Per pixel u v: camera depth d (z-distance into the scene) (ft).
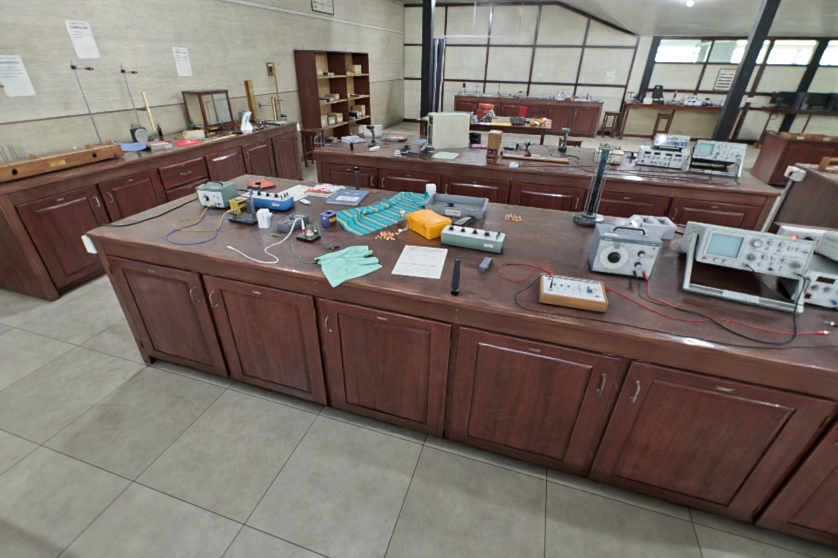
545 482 5.895
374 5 29.245
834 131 29.669
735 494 5.026
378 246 6.294
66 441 6.359
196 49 15.511
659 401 4.702
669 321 4.612
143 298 6.926
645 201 10.409
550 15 31.656
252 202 7.000
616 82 32.391
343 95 25.107
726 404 4.453
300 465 6.064
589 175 10.529
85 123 12.205
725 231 5.018
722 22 26.513
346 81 24.645
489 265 5.717
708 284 5.407
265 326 6.271
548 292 4.856
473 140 14.245
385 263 5.778
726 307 4.902
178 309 6.764
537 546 5.115
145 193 11.723
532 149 13.447
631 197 10.467
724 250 5.072
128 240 6.324
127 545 5.034
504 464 6.145
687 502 5.306
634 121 33.160
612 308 4.833
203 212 7.343
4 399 7.099
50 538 5.090
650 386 4.667
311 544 5.085
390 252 6.108
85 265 10.445
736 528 5.361
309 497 5.627
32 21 10.587
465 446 6.418
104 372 7.745
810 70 28.447
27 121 10.835
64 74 11.474
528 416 5.453
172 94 14.845
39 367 7.833
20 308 9.610
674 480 5.193
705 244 5.131
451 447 6.396
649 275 5.466
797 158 19.558
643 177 10.422
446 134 13.106
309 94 22.068
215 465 6.037
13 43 10.292
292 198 7.773
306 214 7.137
